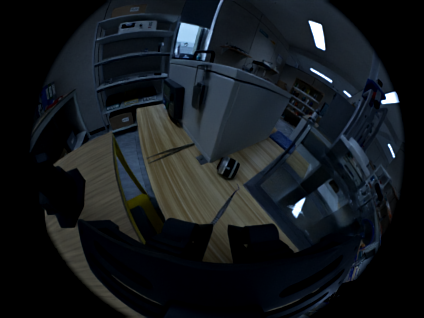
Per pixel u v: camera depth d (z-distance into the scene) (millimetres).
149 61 1008
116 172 229
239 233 66
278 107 317
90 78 506
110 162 227
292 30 1021
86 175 160
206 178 260
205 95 210
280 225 198
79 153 182
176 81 317
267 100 245
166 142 309
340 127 515
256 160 352
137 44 684
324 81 2891
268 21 1072
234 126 241
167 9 427
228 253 147
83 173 157
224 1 537
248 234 50
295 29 910
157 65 1135
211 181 258
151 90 1314
